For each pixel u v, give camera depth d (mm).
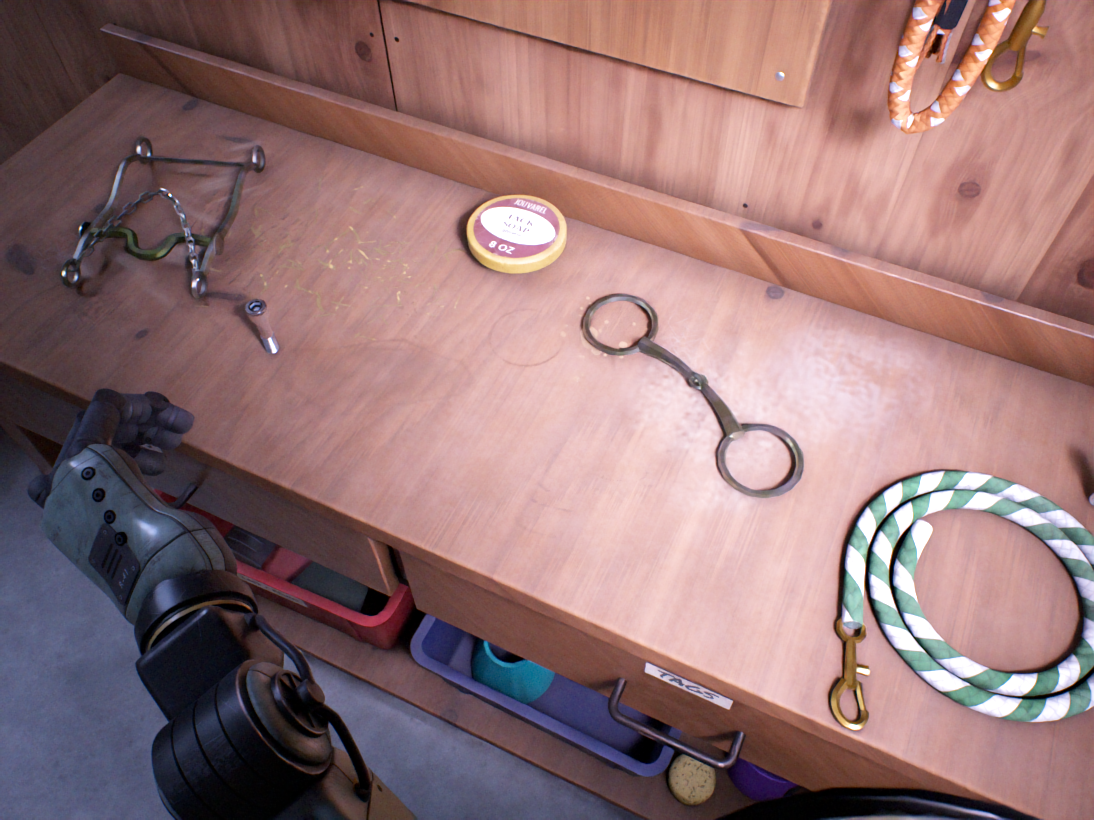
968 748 650
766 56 747
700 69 783
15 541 1716
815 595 719
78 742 1497
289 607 1391
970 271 842
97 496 524
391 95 995
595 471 787
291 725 447
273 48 1020
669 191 927
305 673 470
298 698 461
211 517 1460
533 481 780
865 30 715
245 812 440
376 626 1217
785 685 676
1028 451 802
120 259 936
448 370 852
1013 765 643
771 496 764
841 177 826
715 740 810
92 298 904
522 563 734
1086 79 672
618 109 877
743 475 785
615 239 959
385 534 757
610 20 785
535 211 929
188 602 492
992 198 777
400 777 1468
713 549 743
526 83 901
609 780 1260
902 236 845
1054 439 810
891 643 691
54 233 959
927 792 146
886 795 149
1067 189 742
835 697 663
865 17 708
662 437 809
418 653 1233
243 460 791
